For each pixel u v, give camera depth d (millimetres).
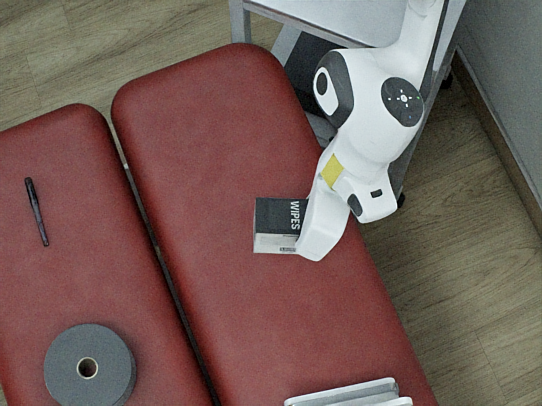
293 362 1580
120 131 1759
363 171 1278
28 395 1562
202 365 1815
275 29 2549
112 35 2546
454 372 2219
